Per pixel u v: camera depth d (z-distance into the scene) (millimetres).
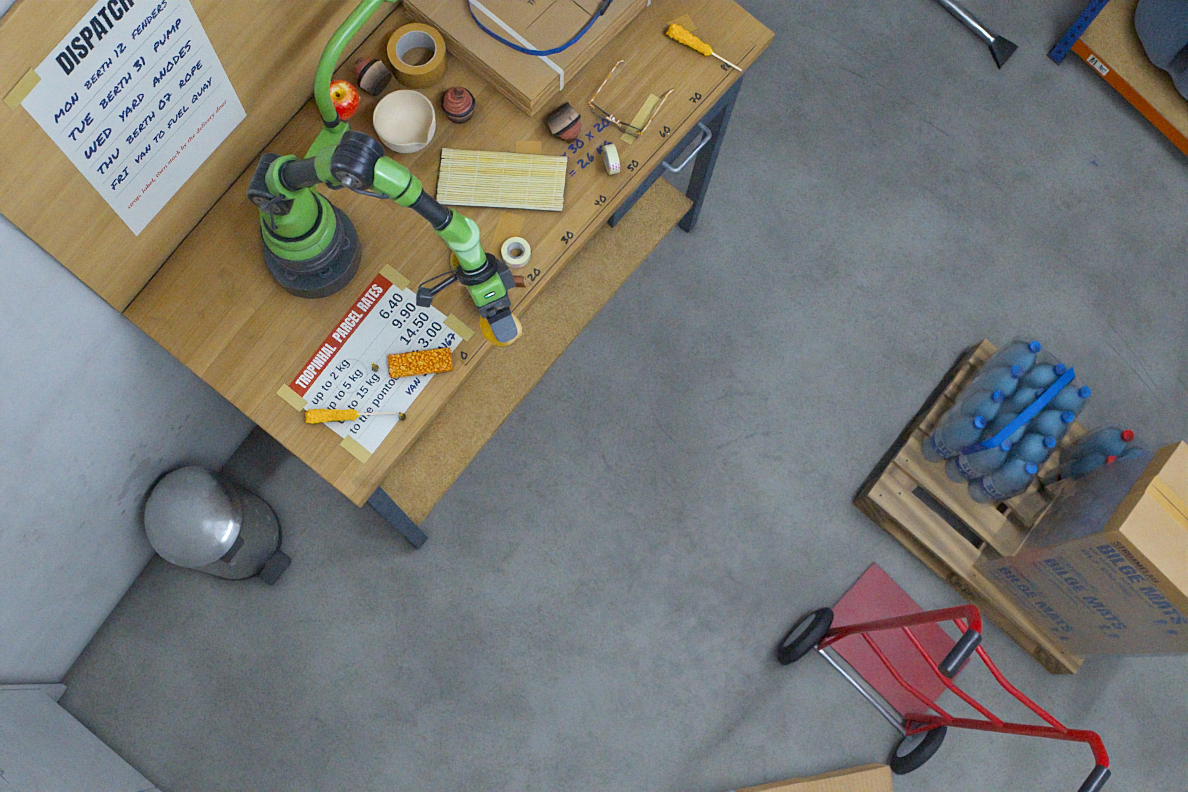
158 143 1451
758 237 2700
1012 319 2778
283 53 1550
